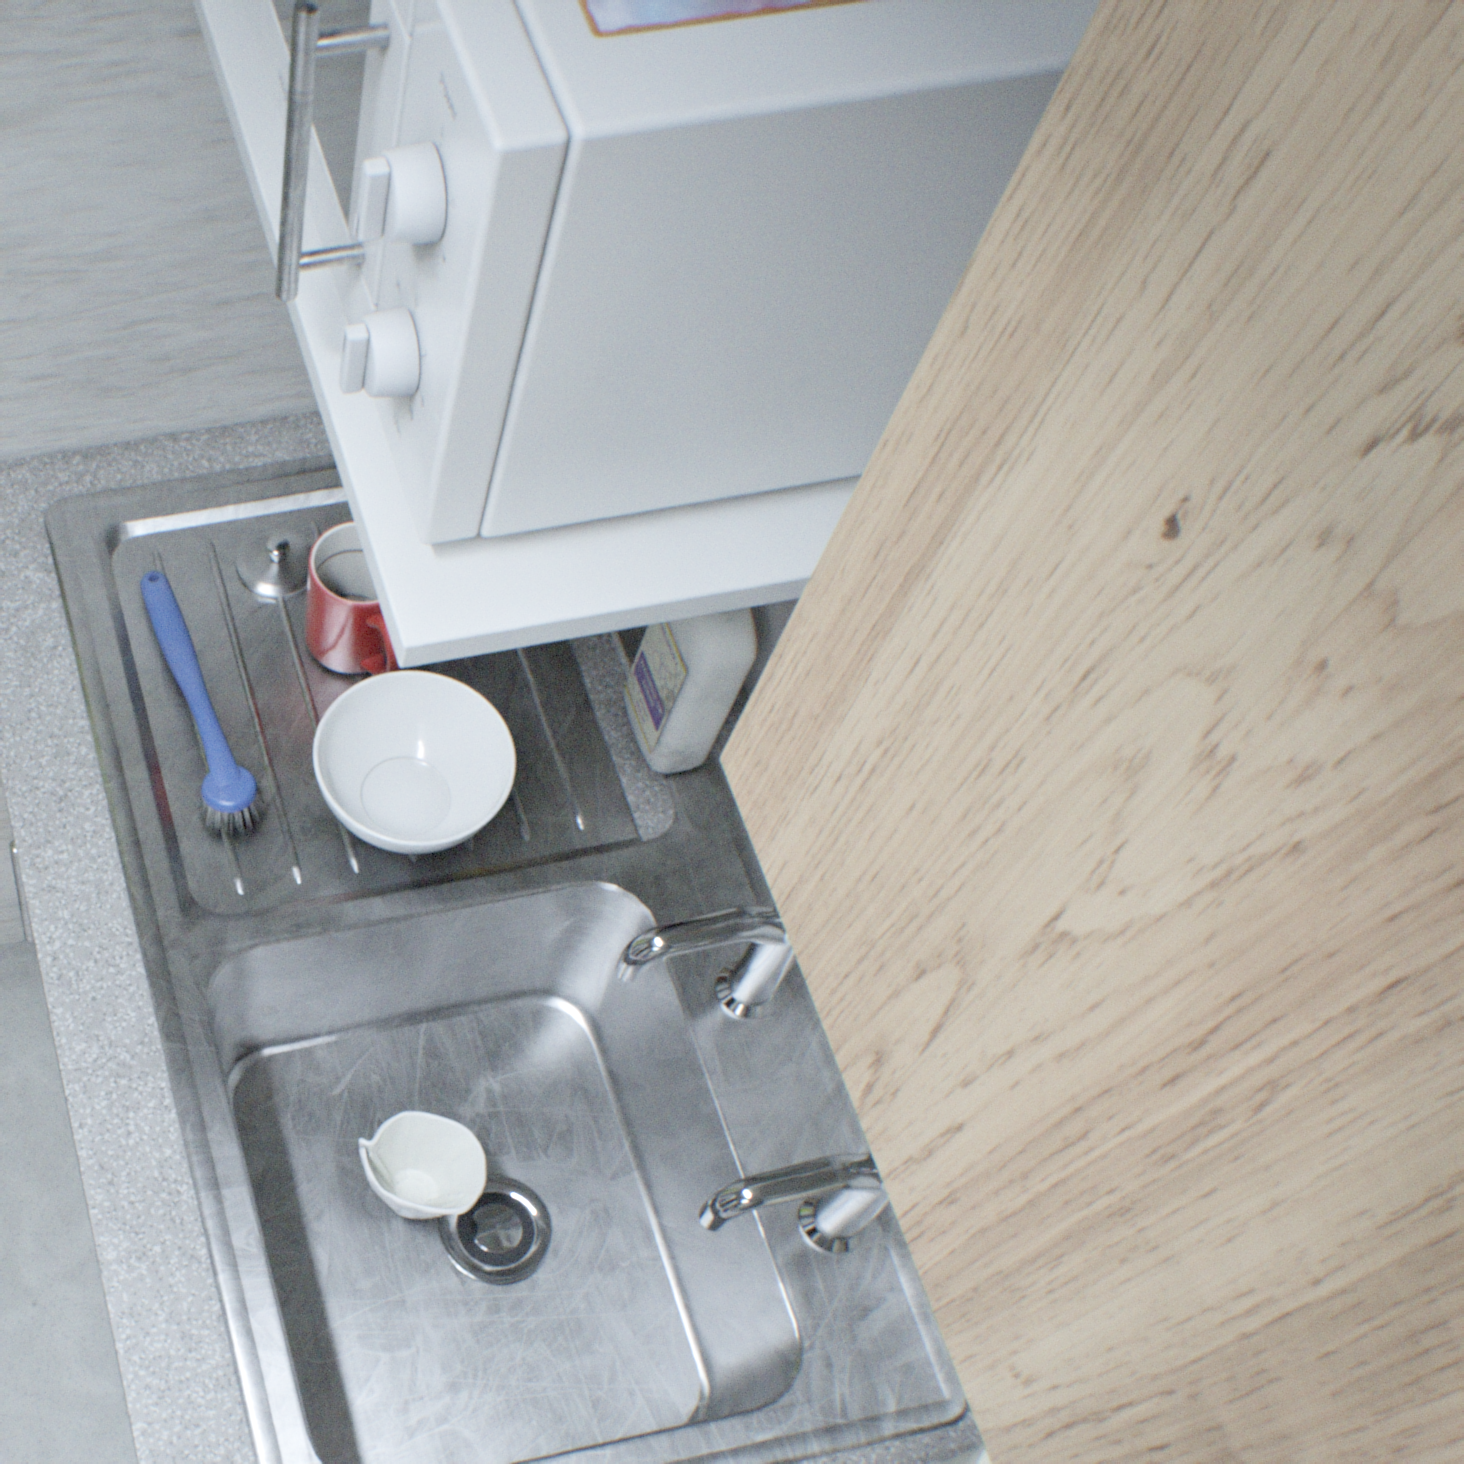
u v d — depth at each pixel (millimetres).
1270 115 427
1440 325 392
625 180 736
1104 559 519
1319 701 447
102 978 1360
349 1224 1462
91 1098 1320
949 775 623
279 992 1443
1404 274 398
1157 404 485
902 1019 690
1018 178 525
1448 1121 432
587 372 835
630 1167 1486
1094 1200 585
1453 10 374
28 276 1393
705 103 716
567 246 762
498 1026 1536
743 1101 1326
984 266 549
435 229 787
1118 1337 586
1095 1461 614
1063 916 572
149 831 1409
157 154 1318
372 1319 1430
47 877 1394
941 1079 669
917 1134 695
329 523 1542
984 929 620
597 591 938
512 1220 1462
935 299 842
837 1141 1315
